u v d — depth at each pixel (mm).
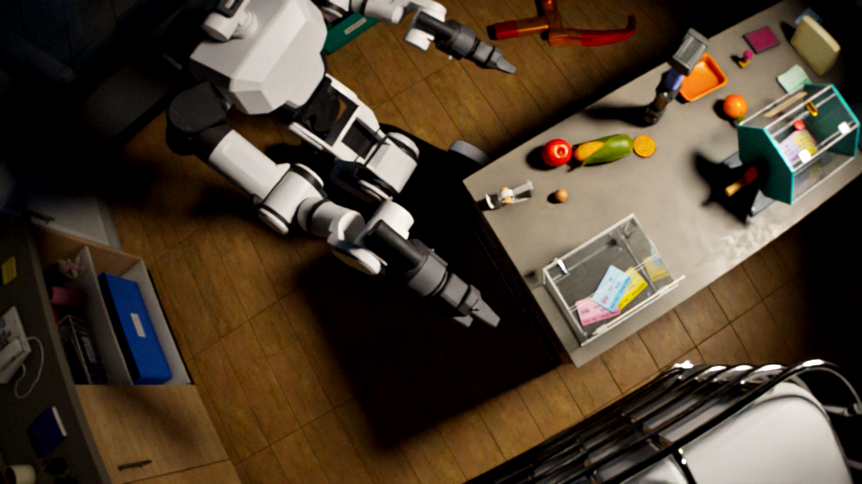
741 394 1116
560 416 2114
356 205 2194
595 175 1314
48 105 2088
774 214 1224
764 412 982
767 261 2050
